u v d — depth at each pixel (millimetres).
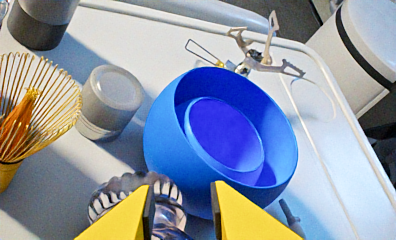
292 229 549
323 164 648
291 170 491
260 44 731
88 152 486
